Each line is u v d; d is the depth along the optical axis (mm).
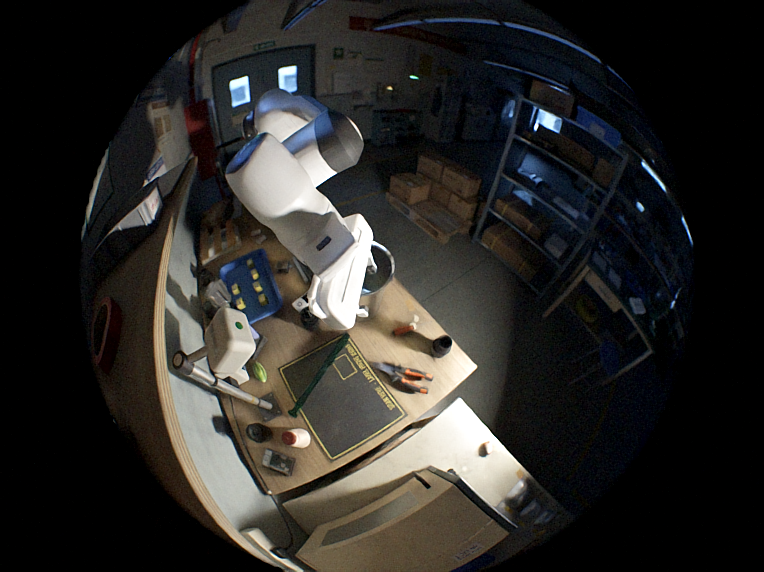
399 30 2426
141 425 61
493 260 2176
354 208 2583
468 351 1536
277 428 503
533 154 6059
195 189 1154
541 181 1512
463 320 1706
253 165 185
